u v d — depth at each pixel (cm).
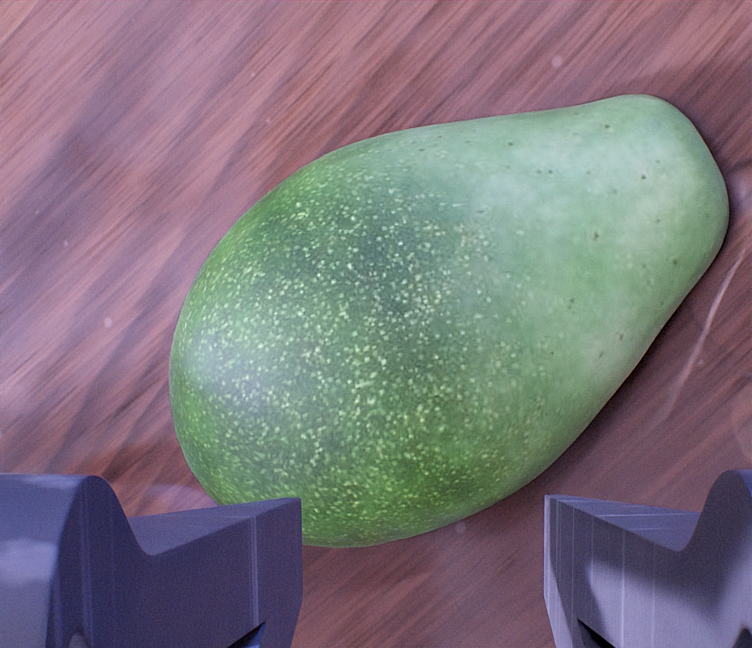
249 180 37.6
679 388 32.4
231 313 31.0
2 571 9.8
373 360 29.7
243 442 31.0
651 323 31.4
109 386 39.0
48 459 39.7
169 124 38.8
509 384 30.1
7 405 40.4
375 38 36.3
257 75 37.7
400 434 30.0
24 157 40.8
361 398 29.9
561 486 33.4
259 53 37.7
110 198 39.4
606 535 14.1
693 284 31.9
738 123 32.2
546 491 33.5
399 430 30.0
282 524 16.3
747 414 31.7
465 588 34.2
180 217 38.4
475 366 29.8
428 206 30.3
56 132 40.4
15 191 40.9
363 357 29.7
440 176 30.7
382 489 30.7
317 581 35.9
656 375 32.6
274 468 30.9
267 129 37.5
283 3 37.5
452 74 35.3
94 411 39.2
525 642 33.5
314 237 30.5
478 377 29.9
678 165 31.0
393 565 35.1
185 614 12.8
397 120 35.9
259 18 37.8
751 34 32.3
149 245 38.8
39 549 9.9
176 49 38.9
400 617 34.9
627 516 14.6
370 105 36.2
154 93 39.1
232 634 14.3
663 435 32.5
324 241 30.3
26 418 40.1
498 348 29.9
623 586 13.5
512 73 34.6
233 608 14.3
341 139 36.5
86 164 39.9
